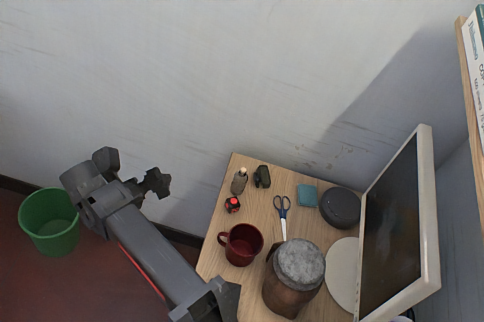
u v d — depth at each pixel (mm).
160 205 1701
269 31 988
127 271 1775
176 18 1018
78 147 1523
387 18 899
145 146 1429
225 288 579
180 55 1101
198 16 1000
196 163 1436
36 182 1790
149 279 607
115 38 1107
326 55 1002
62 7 1070
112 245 1825
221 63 1090
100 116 1363
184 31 1042
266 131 1242
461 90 991
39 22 1124
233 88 1145
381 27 918
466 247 957
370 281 946
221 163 1405
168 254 611
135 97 1259
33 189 1817
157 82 1192
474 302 873
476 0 831
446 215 1082
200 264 1074
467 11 851
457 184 1075
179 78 1162
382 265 909
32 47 1200
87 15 1071
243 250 1115
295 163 1321
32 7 1092
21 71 1286
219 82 1140
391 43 941
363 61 991
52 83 1295
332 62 1013
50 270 1716
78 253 1777
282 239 1160
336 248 1159
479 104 634
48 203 1732
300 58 1025
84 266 1752
